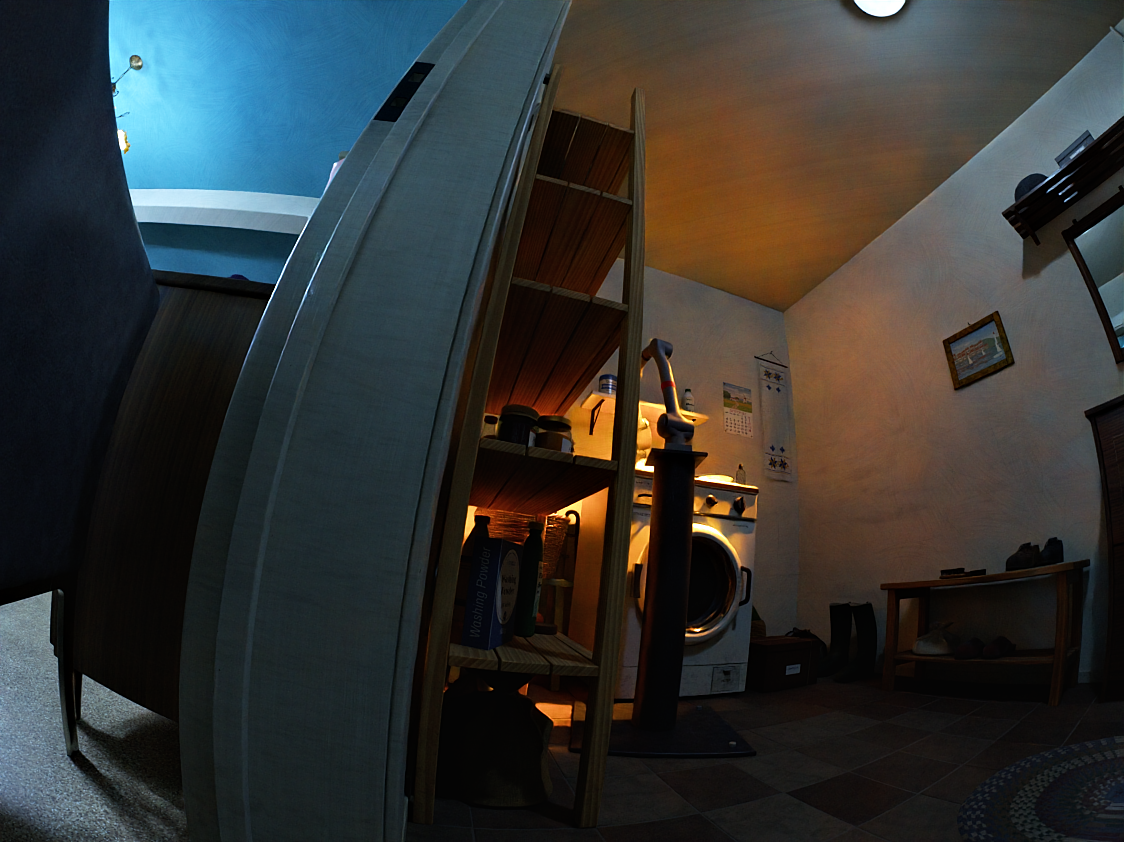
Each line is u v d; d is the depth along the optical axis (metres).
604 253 1.121
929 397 1.686
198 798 0.218
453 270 0.447
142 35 0.928
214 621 0.285
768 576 2.310
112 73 1.042
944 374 1.608
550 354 1.046
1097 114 0.571
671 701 1.056
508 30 0.646
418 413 0.393
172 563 0.442
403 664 0.334
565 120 1.032
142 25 0.874
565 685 1.533
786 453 2.587
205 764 0.235
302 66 1.422
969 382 1.452
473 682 1.035
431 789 0.503
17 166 0.093
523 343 1.009
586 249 1.114
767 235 2.304
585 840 0.495
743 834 0.491
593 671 0.626
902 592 1.410
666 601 1.147
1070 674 0.664
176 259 2.801
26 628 0.413
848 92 1.336
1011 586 1.080
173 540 0.452
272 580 0.314
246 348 0.560
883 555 1.794
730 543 1.571
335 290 0.393
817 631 2.083
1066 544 0.883
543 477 0.844
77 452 0.308
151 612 0.409
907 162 1.557
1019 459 1.167
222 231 2.529
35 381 0.199
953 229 1.543
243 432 0.342
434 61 0.562
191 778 0.223
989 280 1.353
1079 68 0.553
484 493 1.111
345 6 1.168
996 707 0.768
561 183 0.913
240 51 1.252
